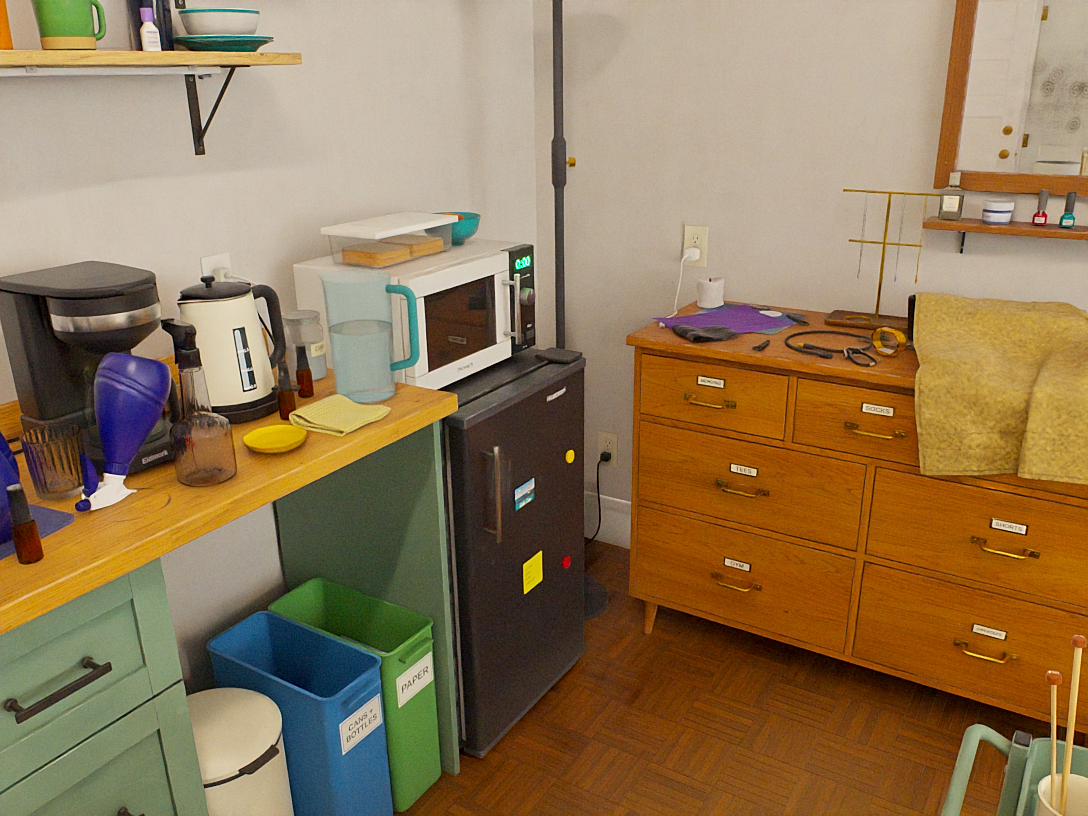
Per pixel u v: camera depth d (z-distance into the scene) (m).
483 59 2.446
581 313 2.821
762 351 2.065
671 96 2.458
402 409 1.619
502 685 2.054
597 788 1.977
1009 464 1.829
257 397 1.582
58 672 1.134
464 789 1.980
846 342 2.125
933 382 1.850
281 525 2.074
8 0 1.412
